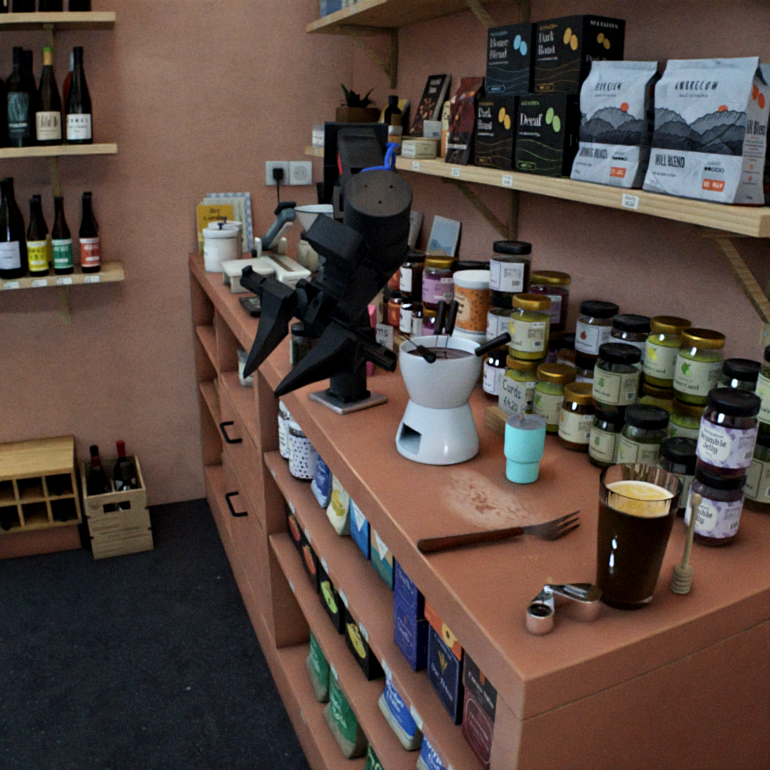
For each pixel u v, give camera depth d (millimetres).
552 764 654
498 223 1651
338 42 2505
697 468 810
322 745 1445
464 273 1307
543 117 1194
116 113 2246
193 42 2289
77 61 1991
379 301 1440
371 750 1276
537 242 1608
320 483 1380
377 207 653
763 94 843
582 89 1108
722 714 774
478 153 1399
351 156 831
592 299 1451
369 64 2412
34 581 2134
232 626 2034
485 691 752
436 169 1524
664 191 953
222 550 2415
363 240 619
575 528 846
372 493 911
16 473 2145
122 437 2550
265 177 2524
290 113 2505
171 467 2665
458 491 925
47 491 2218
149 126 2306
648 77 982
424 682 926
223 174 2462
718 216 849
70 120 2018
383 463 993
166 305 2498
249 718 1691
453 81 1884
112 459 2518
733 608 711
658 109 954
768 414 851
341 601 1297
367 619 1049
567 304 1305
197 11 2265
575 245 1483
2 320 2254
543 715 624
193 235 2474
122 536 2319
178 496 2708
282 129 2509
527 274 1178
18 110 1937
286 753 1592
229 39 2339
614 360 952
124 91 2237
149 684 1767
